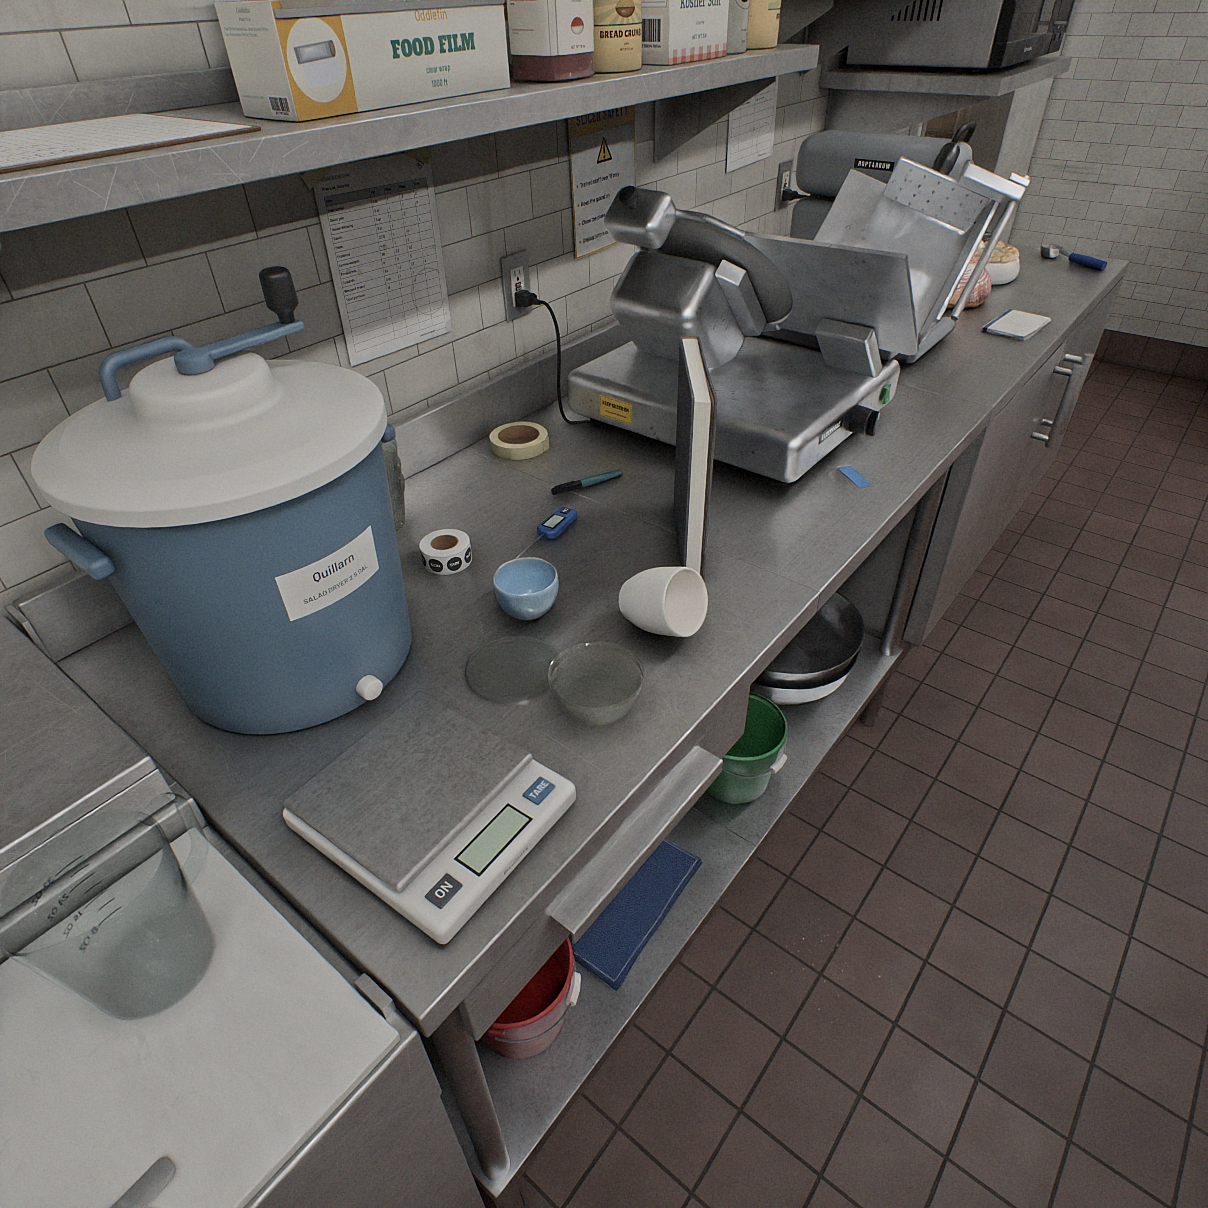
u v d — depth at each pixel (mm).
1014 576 2623
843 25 1836
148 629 846
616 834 916
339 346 1224
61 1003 693
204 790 872
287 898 796
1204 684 2212
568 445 1488
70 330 934
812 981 1595
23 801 741
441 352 1387
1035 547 2749
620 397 1430
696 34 1198
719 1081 1456
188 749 920
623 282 1424
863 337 1338
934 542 1805
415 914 716
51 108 830
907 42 1905
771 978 1602
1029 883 1750
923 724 2124
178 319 1024
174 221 977
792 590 1123
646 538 1237
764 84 1433
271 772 890
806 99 2005
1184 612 2456
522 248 1443
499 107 932
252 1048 659
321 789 809
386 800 796
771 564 1173
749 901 1735
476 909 739
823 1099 1428
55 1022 680
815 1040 1507
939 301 1306
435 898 722
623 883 899
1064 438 3366
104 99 862
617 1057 1493
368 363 1277
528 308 1507
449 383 1429
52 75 833
